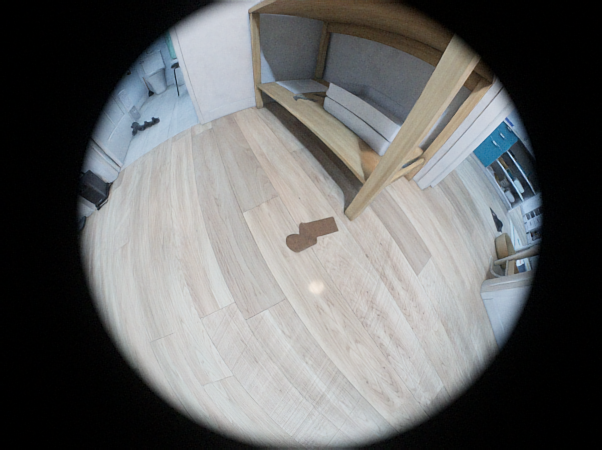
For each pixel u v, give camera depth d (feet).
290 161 2.467
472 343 1.289
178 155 2.296
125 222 1.512
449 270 1.969
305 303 1.593
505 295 1.181
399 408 0.876
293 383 1.105
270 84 2.610
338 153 1.692
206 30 1.059
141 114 3.250
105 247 1.197
